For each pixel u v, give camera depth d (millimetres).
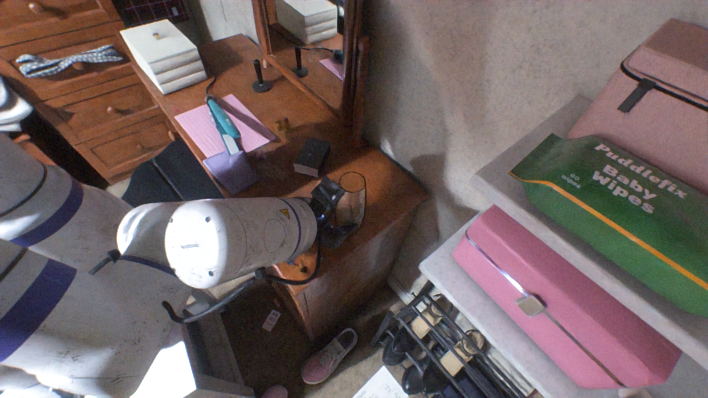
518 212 320
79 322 299
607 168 284
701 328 253
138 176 1175
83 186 557
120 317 328
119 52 1303
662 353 355
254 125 944
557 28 434
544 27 446
